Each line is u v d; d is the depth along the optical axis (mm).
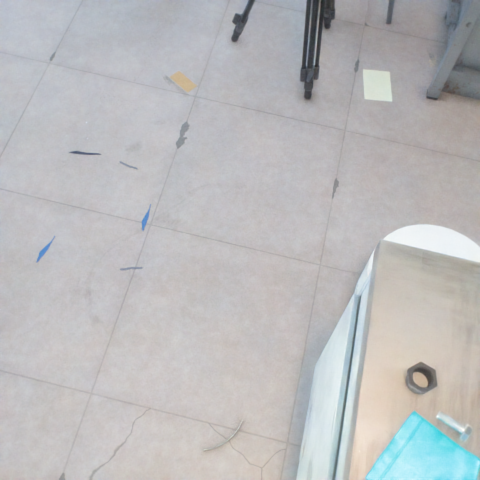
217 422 1698
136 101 2224
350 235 2019
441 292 1083
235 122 2211
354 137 2219
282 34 2443
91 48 2332
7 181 2021
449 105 2327
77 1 2447
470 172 2181
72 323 1804
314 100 2289
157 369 1757
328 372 1362
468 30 2047
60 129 2139
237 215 2024
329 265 1960
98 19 2408
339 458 1085
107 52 2328
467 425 953
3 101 2179
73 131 2139
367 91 2330
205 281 1901
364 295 1219
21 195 2000
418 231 1844
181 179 2076
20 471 1601
